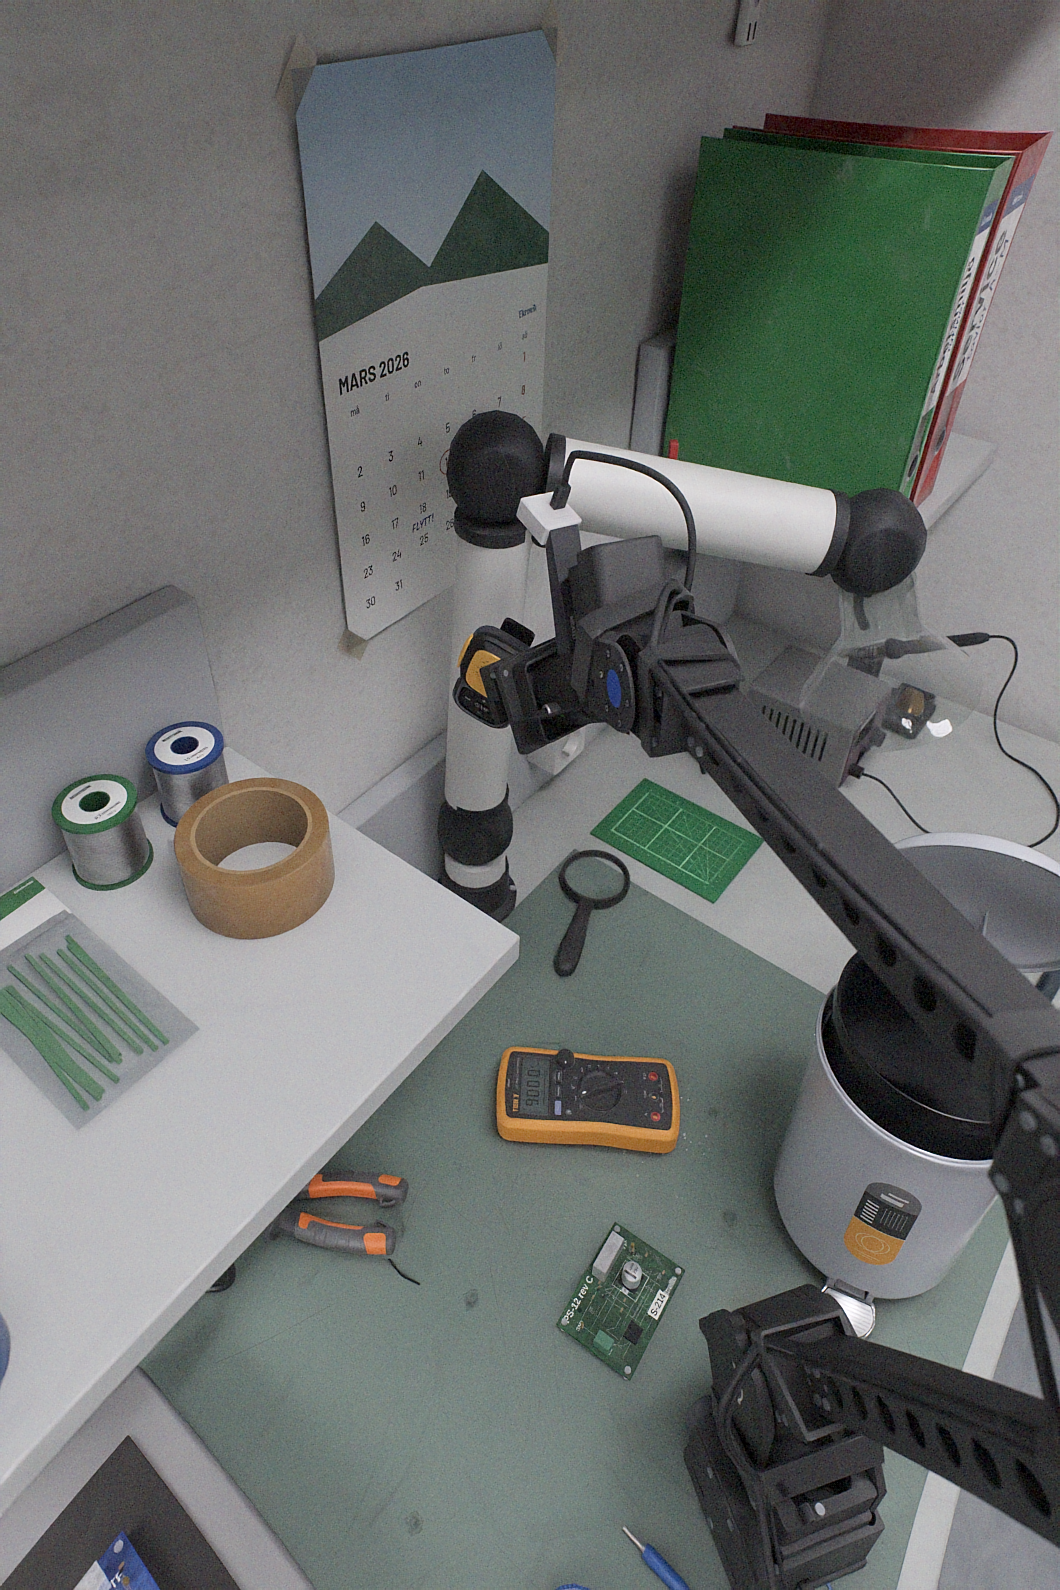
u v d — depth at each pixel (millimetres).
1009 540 1333
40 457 632
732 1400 617
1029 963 778
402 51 732
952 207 900
